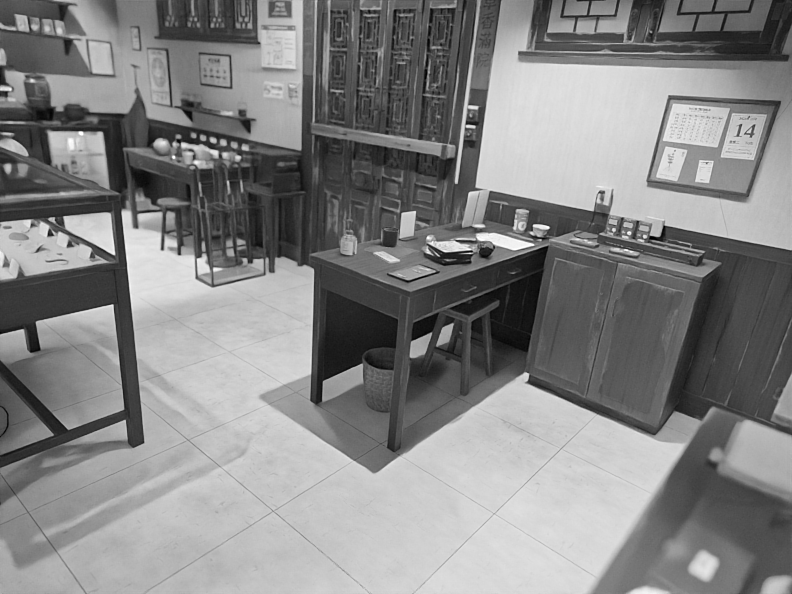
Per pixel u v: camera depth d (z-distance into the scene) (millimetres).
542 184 3199
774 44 2397
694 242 2752
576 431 2735
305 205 4611
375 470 2334
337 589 1784
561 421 2808
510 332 3569
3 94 5352
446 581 1846
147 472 2220
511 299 3509
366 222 4203
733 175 2576
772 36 2397
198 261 4666
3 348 3055
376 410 2743
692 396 2925
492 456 2490
